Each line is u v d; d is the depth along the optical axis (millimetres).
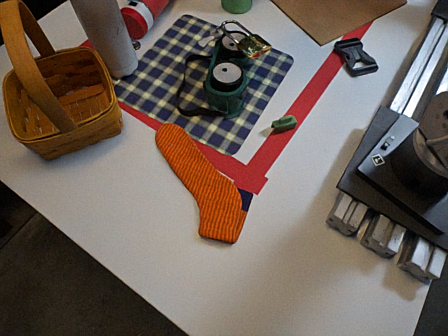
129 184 504
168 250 455
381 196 450
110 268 442
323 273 443
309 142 546
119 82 601
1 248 1145
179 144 533
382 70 628
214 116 566
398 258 454
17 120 482
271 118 569
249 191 501
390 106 535
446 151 368
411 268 426
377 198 448
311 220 479
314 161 528
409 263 419
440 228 413
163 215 480
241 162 525
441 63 640
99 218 477
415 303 425
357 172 459
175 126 549
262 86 601
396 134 483
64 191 497
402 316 418
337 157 532
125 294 1074
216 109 548
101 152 531
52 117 415
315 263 449
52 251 1139
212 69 531
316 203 493
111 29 510
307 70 625
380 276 442
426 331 1031
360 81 614
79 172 513
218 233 453
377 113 520
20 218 1196
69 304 1057
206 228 458
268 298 427
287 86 605
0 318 1033
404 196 434
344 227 452
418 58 590
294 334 406
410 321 415
